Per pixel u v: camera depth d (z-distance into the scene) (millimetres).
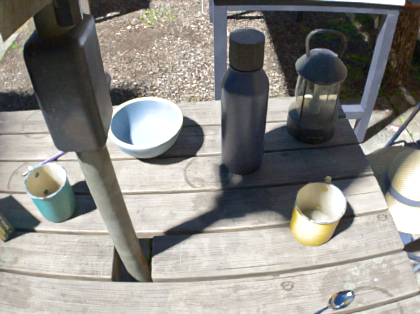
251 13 2951
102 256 539
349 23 2888
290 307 477
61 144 337
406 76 2185
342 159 714
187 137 764
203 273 524
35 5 190
